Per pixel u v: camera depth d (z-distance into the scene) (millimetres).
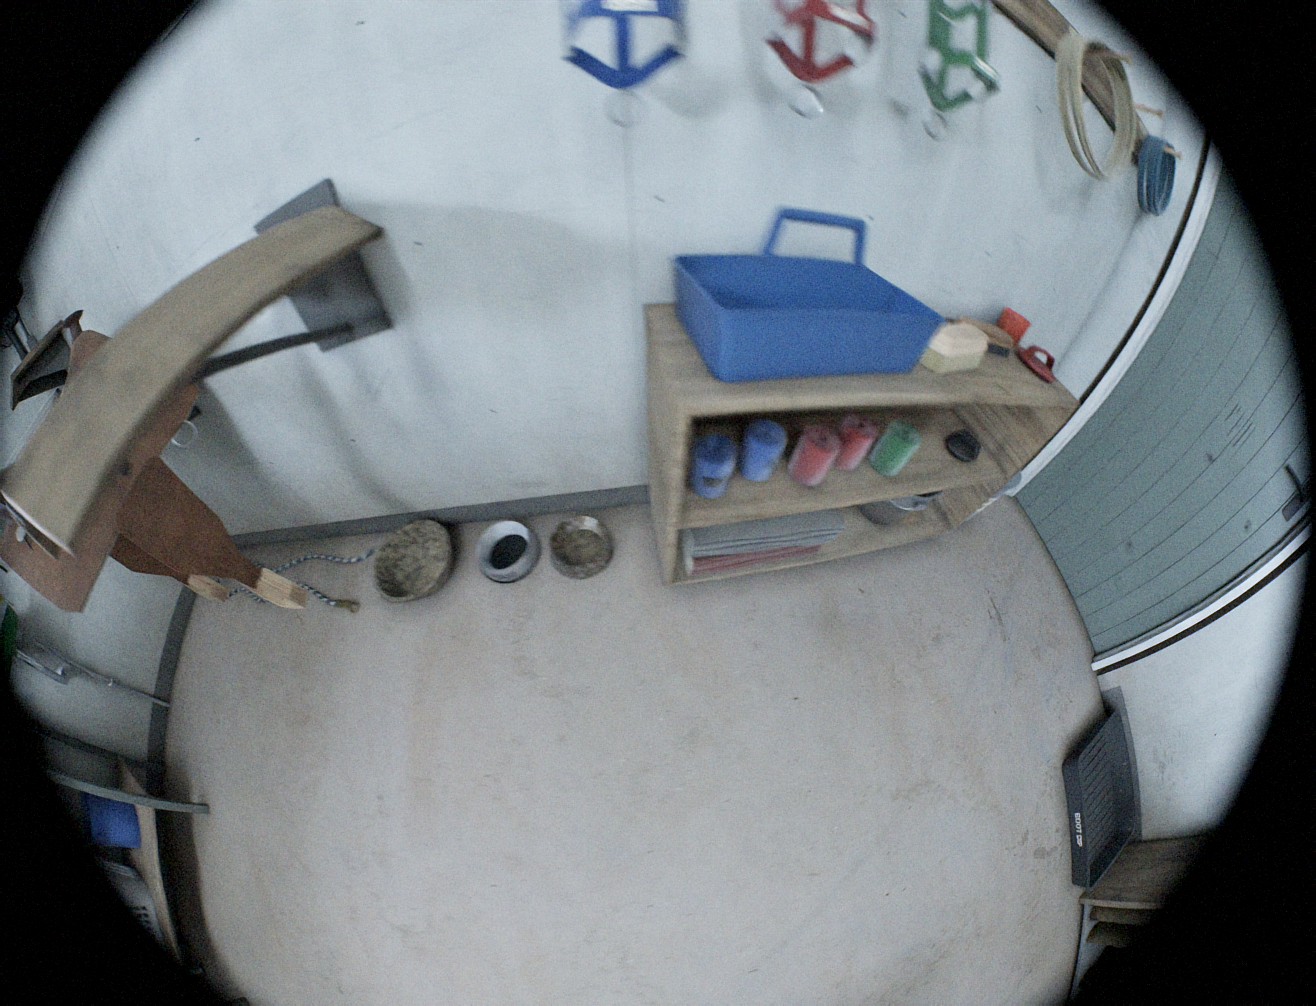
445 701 725
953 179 336
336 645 794
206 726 502
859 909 356
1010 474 647
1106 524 575
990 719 573
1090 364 550
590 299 544
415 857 462
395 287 453
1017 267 449
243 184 195
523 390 684
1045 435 521
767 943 344
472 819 549
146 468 260
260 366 470
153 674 446
